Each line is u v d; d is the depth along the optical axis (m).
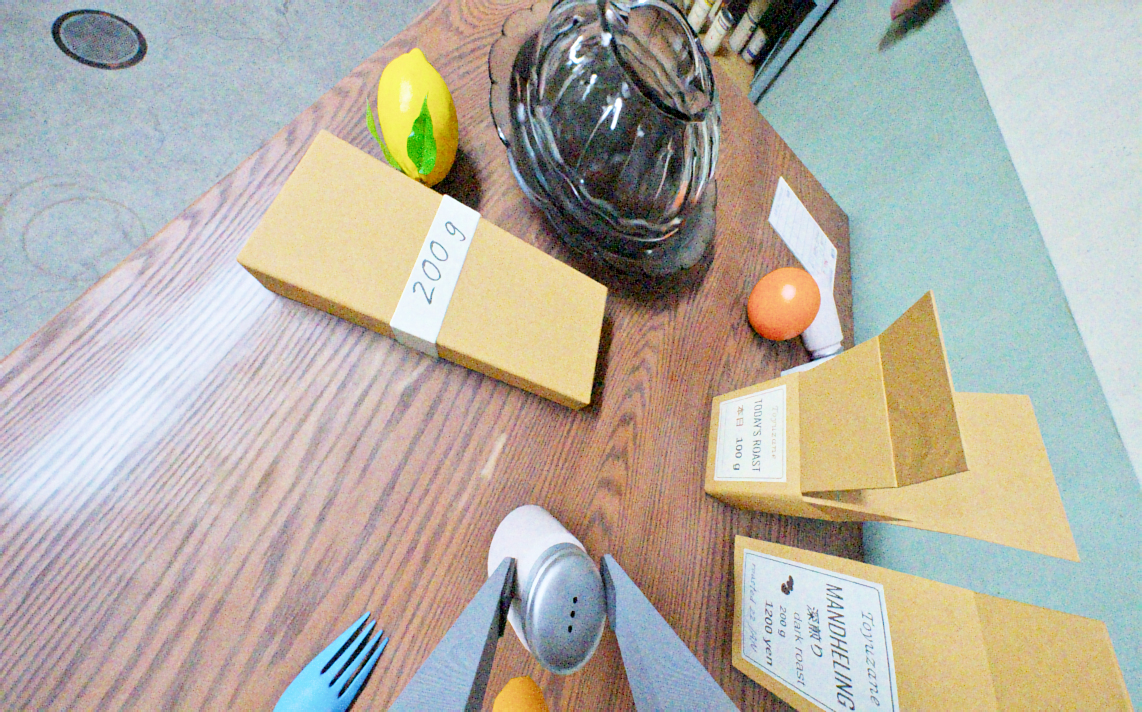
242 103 0.984
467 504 0.213
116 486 0.150
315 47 1.129
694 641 0.261
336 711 0.158
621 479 0.268
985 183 0.444
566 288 0.256
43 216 0.745
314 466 0.183
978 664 0.163
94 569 0.142
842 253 0.579
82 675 0.134
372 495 0.192
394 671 0.177
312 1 1.166
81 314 0.158
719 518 0.304
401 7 1.331
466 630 0.097
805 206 0.559
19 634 0.130
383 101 0.210
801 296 0.333
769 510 0.271
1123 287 0.301
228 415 0.173
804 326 0.345
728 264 0.413
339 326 0.206
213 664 0.150
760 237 0.466
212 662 0.150
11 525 0.135
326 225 0.190
